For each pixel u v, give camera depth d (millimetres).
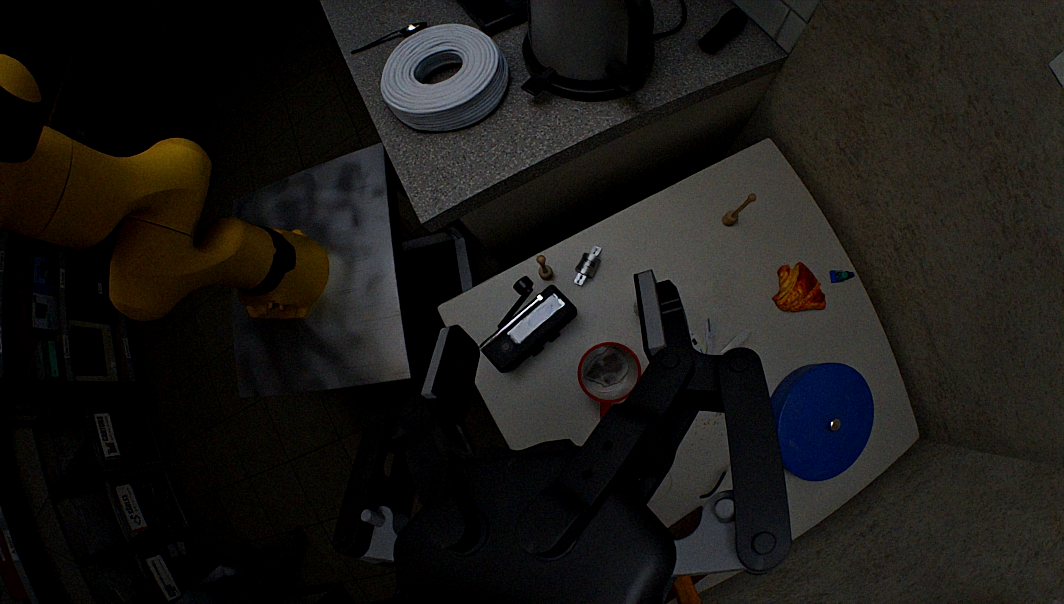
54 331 1165
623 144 533
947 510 281
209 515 1458
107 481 1096
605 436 94
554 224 730
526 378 597
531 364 599
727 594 473
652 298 126
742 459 76
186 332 1627
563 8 346
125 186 284
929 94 250
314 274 674
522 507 96
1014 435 227
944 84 221
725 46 462
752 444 77
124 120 2188
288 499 1399
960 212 281
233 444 1484
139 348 1696
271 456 1441
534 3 367
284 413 1458
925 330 416
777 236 563
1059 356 147
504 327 532
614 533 80
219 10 2168
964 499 266
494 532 94
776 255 559
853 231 519
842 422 446
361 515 117
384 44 558
